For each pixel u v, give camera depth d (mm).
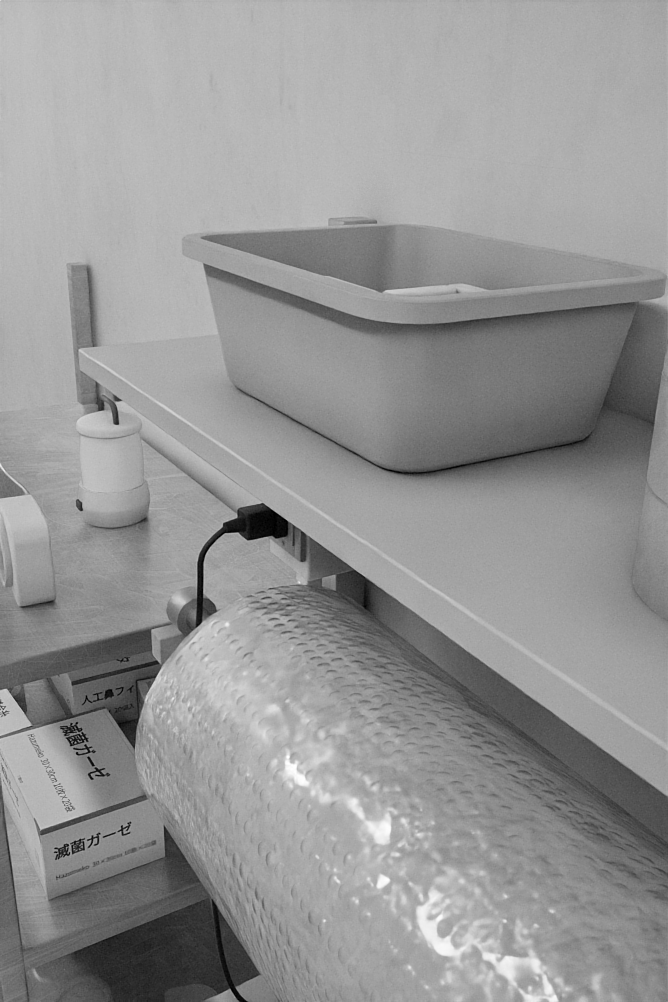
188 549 1246
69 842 1181
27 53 1826
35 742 1310
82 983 1544
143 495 1312
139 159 1452
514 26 757
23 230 2070
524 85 759
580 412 633
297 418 672
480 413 587
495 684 931
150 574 1180
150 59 1353
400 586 479
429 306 518
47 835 1162
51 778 1242
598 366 621
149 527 1307
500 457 618
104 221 1631
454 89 829
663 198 668
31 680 1012
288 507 568
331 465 605
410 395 558
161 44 1314
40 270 2014
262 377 699
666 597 429
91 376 847
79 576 1171
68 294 1878
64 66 1662
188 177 1317
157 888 1216
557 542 506
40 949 1133
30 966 1134
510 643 414
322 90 1001
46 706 1571
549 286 564
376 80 920
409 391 557
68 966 1573
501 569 475
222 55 1172
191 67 1249
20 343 2267
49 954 1142
